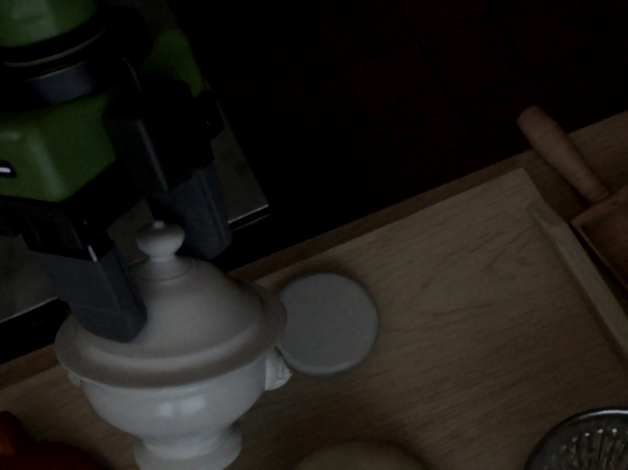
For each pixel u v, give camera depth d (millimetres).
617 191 723
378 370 694
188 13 1807
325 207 1642
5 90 367
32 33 366
